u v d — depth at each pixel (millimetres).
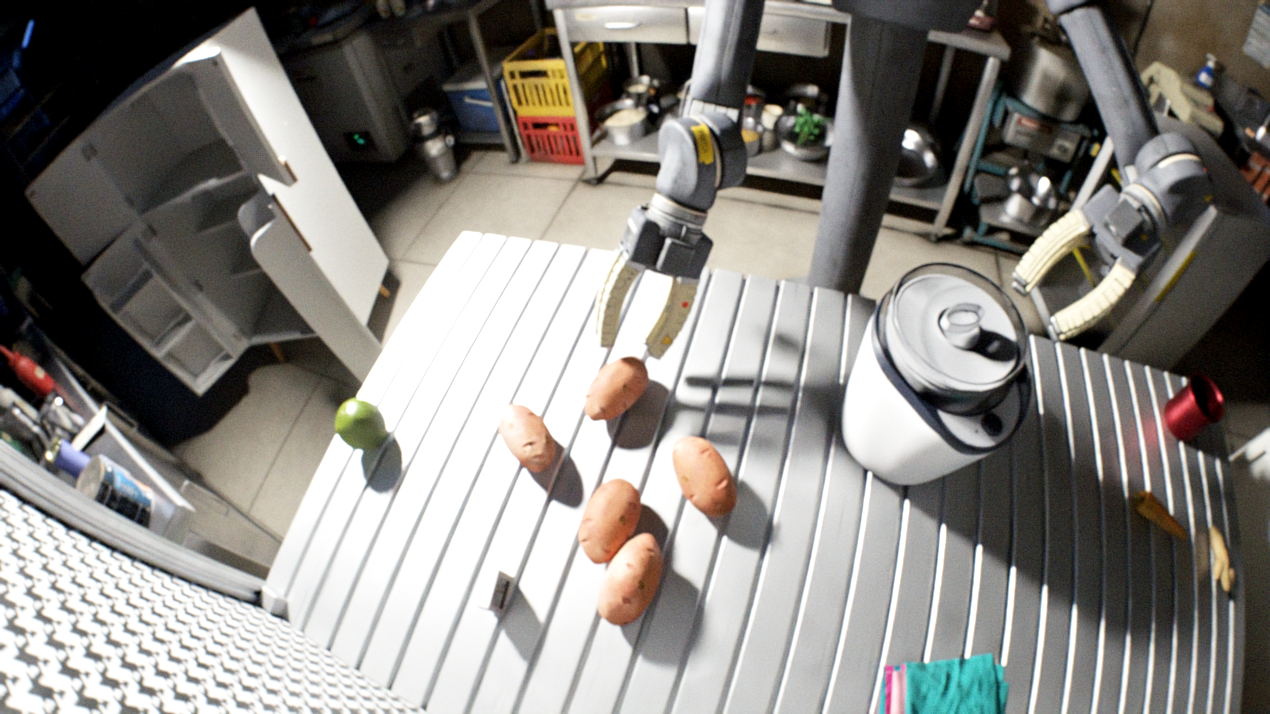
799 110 1965
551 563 552
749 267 1812
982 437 393
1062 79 1234
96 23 2430
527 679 487
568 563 560
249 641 355
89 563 229
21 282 1537
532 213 2096
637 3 1406
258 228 1090
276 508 1416
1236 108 1089
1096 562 458
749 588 518
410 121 2020
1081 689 376
